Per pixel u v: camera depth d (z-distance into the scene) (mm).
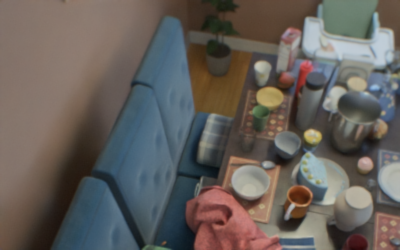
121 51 2035
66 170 1734
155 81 1657
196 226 1657
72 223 1311
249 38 3143
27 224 1522
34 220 1564
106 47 1864
